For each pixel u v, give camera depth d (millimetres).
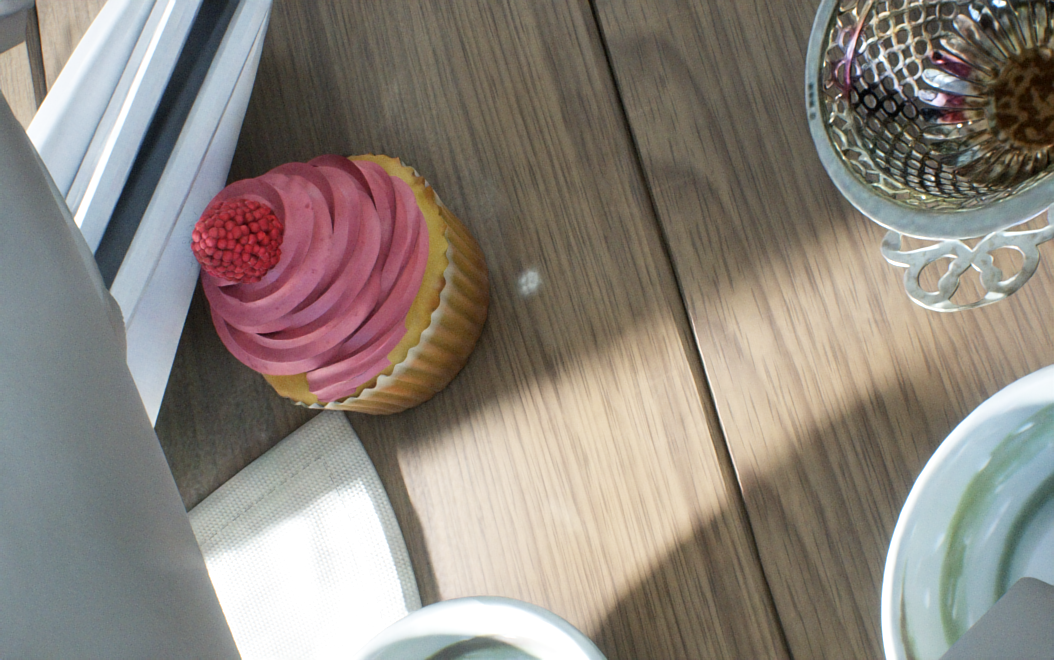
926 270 615
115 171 657
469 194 704
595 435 656
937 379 605
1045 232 561
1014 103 614
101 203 656
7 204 137
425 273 663
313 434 708
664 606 629
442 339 672
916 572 570
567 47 699
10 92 827
